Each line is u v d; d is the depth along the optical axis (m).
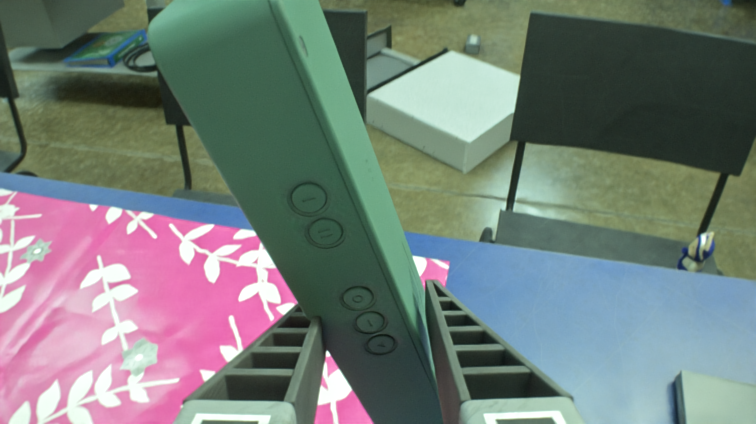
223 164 0.100
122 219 0.523
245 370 0.101
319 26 0.123
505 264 0.464
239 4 0.084
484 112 1.806
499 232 0.916
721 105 0.770
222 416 0.084
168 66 0.087
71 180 1.805
